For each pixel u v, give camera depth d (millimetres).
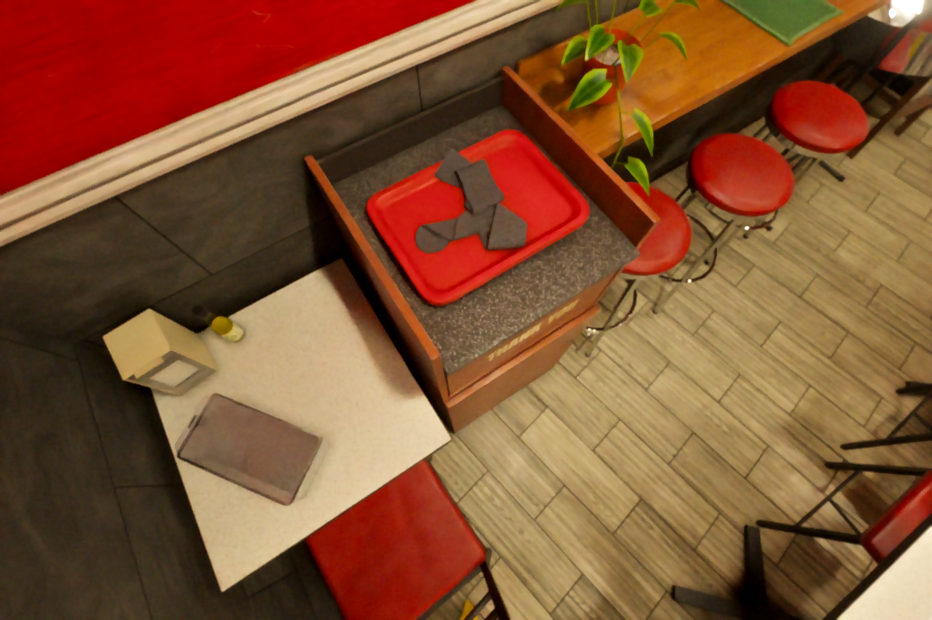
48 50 498
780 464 1633
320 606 1254
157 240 801
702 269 1982
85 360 895
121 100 583
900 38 1319
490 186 868
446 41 788
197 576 850
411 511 1137
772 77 1986
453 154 888
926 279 1966
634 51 780
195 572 851
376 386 1002
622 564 1497
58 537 624
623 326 1865
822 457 1644
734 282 1955
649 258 1148
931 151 2289
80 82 541
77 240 710
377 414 976
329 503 900
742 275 1970
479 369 959
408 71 815
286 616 1062
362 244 743
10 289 711
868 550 1117
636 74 1009
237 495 905
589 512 1565
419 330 678
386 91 824
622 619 1431
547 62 995
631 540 1527
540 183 890
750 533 1507
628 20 1036
